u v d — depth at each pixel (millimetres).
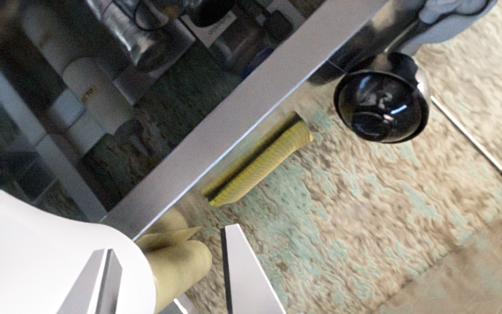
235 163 445
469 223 620
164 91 740
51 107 680
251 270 115
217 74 716
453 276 529
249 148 432
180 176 387
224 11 505
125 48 584
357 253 661
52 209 800
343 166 665
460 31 481
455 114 624
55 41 565
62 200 795
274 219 693
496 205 611
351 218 662
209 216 664
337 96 488
